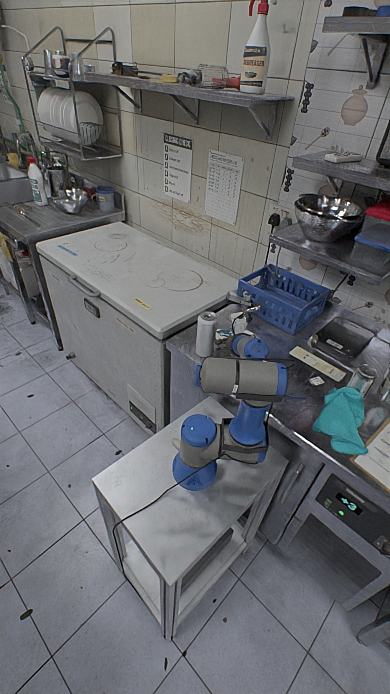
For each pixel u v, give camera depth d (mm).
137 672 1172
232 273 1789
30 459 1752
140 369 1578
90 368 2084
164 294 1488
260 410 726
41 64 2147
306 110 1195
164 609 967
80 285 1533
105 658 1194
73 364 2307
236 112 1380
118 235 1943
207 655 1218
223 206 1630
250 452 812
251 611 1325
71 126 1842
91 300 1622
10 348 2385
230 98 1104
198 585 1253
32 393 2088
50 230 1887
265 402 702
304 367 1182
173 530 835
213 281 1607
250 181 1474
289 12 1103
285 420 997
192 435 810
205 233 1798
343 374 1166
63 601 1309
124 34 1598
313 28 1077
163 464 969
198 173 1654
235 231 1652
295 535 1235
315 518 1115
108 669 1173
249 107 1170
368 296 1333
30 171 2022
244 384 670
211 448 821
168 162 1753
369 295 1329
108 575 1385
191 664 1197
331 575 1182
